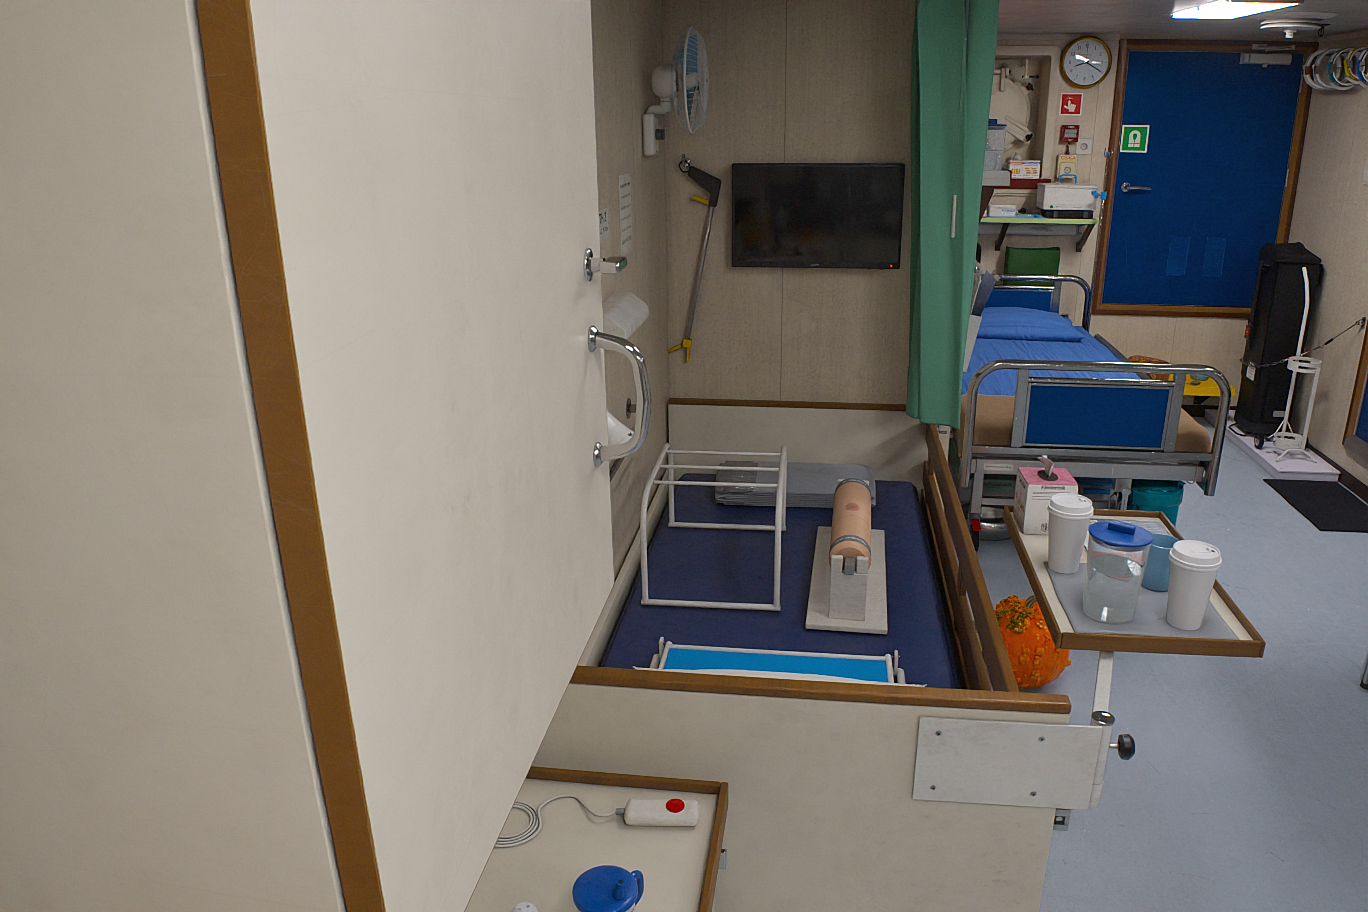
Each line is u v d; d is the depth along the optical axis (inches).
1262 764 107.09
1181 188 214.09
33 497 14.30
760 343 133.74
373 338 15.30
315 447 13.64
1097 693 65.39
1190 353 225.45
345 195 14.20
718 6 120.06
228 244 12.67
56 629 15.10
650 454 124.29
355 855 15.87
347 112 14.13
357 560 15.02
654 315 123.66
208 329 12.95
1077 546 78.04
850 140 123.28
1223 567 154.15
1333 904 87.11
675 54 108.29
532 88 22.92
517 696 23.46
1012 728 55.42
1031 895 59.47
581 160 27.74
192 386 13.28
